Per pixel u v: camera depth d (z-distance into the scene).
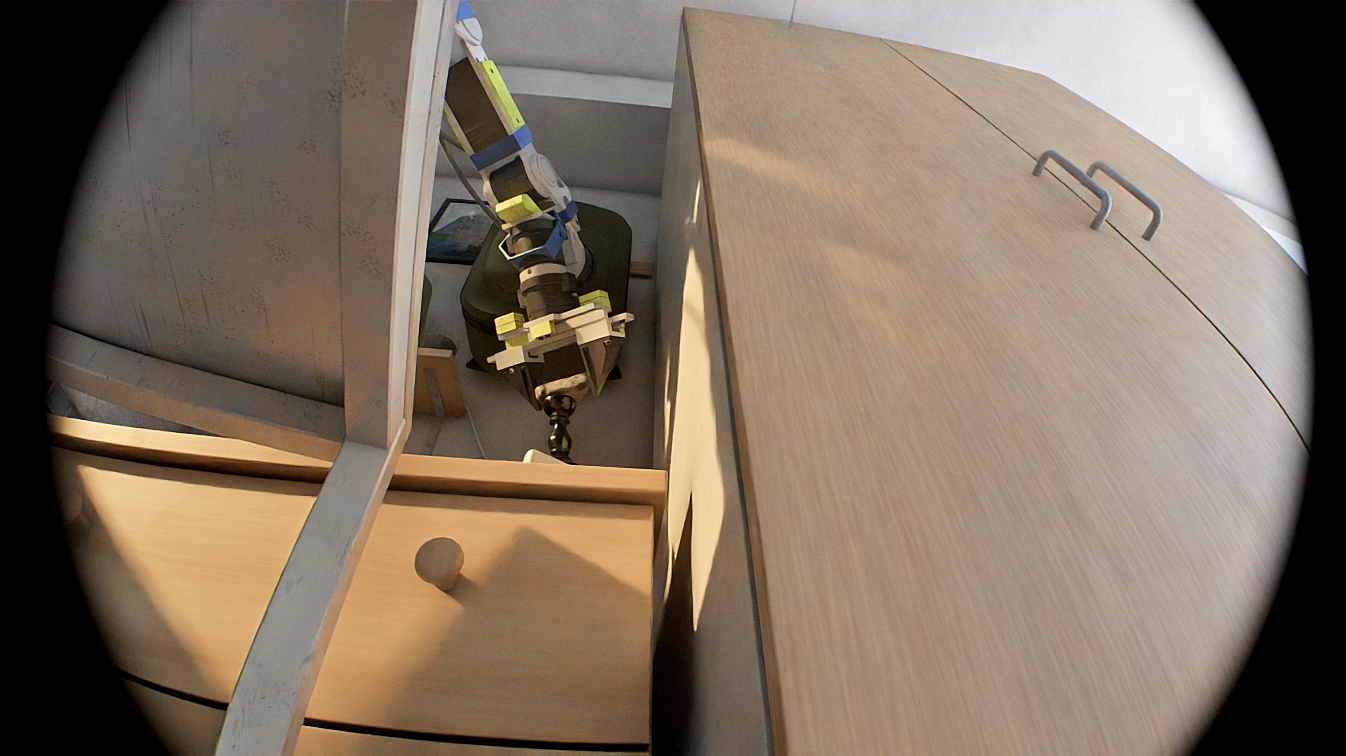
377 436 0.343
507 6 1.605
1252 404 0.347
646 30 1.669
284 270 0.291
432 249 1.377
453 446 0.959
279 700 0.237
